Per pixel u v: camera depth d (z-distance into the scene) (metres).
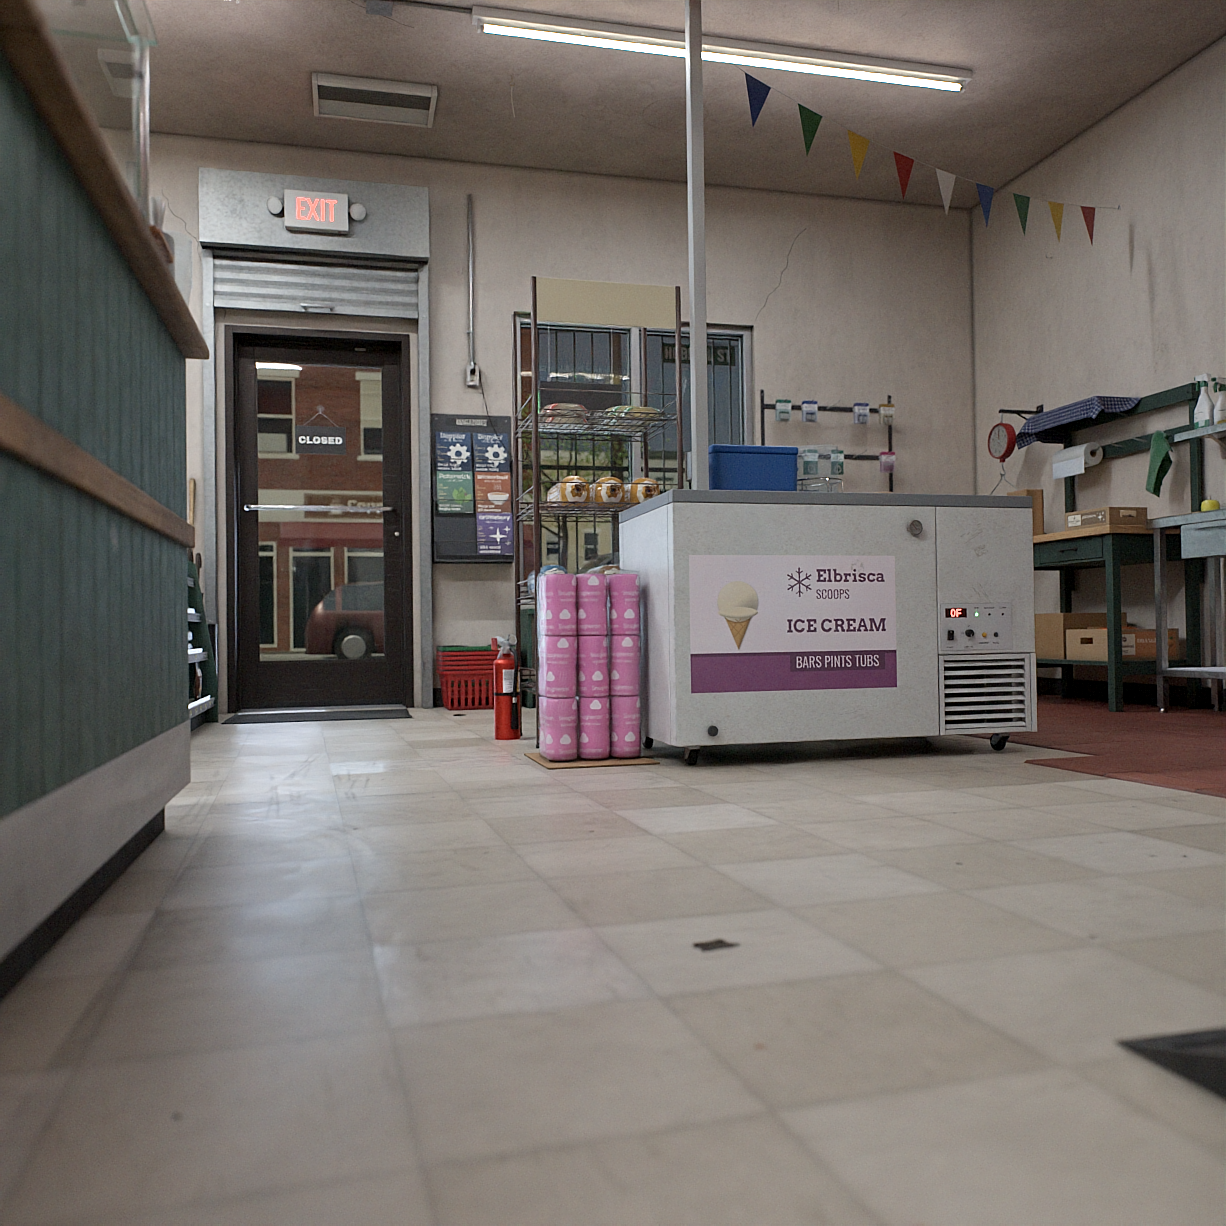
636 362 6.363
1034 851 1.963
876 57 5.028
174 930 1.517
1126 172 5.508
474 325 6.079
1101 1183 0.796
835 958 1.346
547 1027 1.125
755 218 6.513
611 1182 0.808
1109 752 3.371
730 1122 0.903
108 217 1.550
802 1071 1.005
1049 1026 1.108
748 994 1.218
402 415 5.989
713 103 5.446
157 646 1.961
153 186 5.672
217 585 5.709
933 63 5.089
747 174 6.304
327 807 2.574
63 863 1.297
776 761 3.338
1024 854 1.938
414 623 5.966
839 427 6.626
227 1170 0.834
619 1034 1.103
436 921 1.544
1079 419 5.788
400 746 3.937
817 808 2.462
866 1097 0.947
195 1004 1.211
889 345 6.721
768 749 3.671
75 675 1.373
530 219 6.170
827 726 3.284
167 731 2.046
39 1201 0.792
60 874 1.283
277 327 5.808
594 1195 0.789
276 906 1.643
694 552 3.189
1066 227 5.970
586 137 5.802
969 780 2.871
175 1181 0.818
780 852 1.985
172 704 2.120
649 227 6.346
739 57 4.883
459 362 6.054
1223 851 1.940
